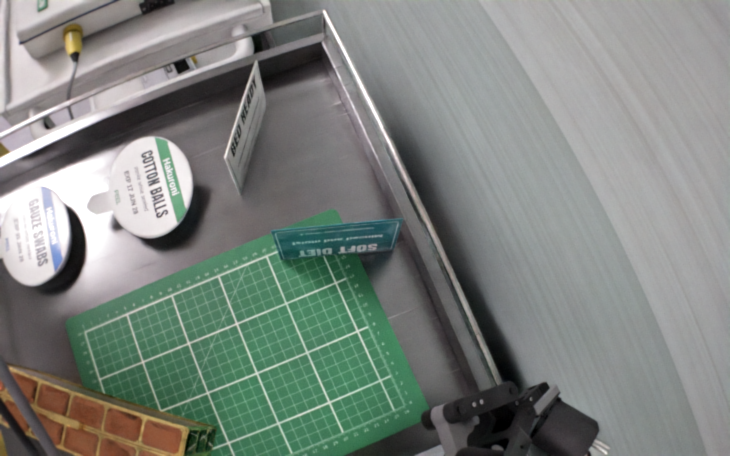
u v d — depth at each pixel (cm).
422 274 51.9
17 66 68.2
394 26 54.9
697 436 27.7
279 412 48.0
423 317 51.5
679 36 20.1
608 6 23.8
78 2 62.9
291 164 55.8
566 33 28.3
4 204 53.4
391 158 76.3
